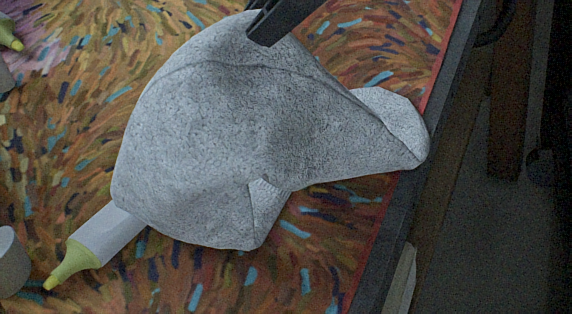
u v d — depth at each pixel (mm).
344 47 672
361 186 591
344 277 549
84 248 549
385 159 571
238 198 533
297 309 536
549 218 1513
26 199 596
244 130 482
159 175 495
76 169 610
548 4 1840
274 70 506
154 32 690
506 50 1373
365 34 680
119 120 635
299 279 549
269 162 482
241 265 557
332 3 703
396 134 606
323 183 594
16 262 544
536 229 1500
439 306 1417
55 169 610
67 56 677
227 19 502
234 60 498
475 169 1583
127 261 562
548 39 1777
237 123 481
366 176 596
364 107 542
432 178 1293
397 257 579
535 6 1344
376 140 556
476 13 693
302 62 514
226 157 478
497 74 1410
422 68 656
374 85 647
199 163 480
